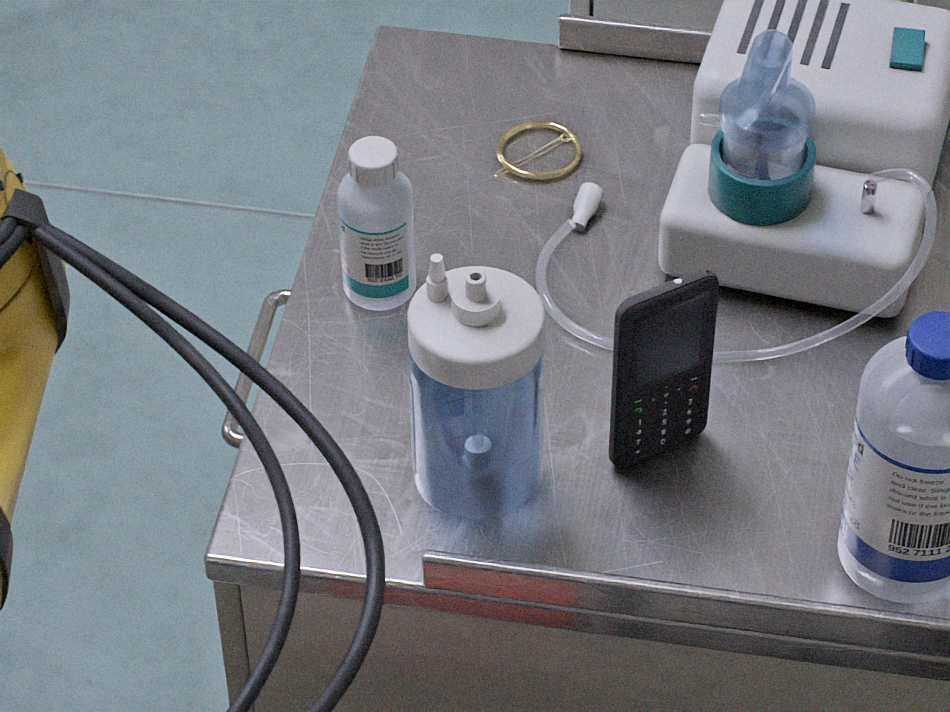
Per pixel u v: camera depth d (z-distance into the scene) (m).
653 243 1.534
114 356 2.604
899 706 1.378
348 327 1.489
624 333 1.335
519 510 1.396
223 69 2.900
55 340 0.979
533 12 2.963
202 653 2.354
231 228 2.727
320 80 2.886
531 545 1.380
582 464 1.418
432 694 1.443
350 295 1.498
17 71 2.900
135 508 2.470
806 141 1.467
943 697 1.366
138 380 2.582
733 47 1.507
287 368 1.468
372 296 1.488
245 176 2.781
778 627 1.332
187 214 2.742
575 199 1.560
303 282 1.514
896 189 1.483
